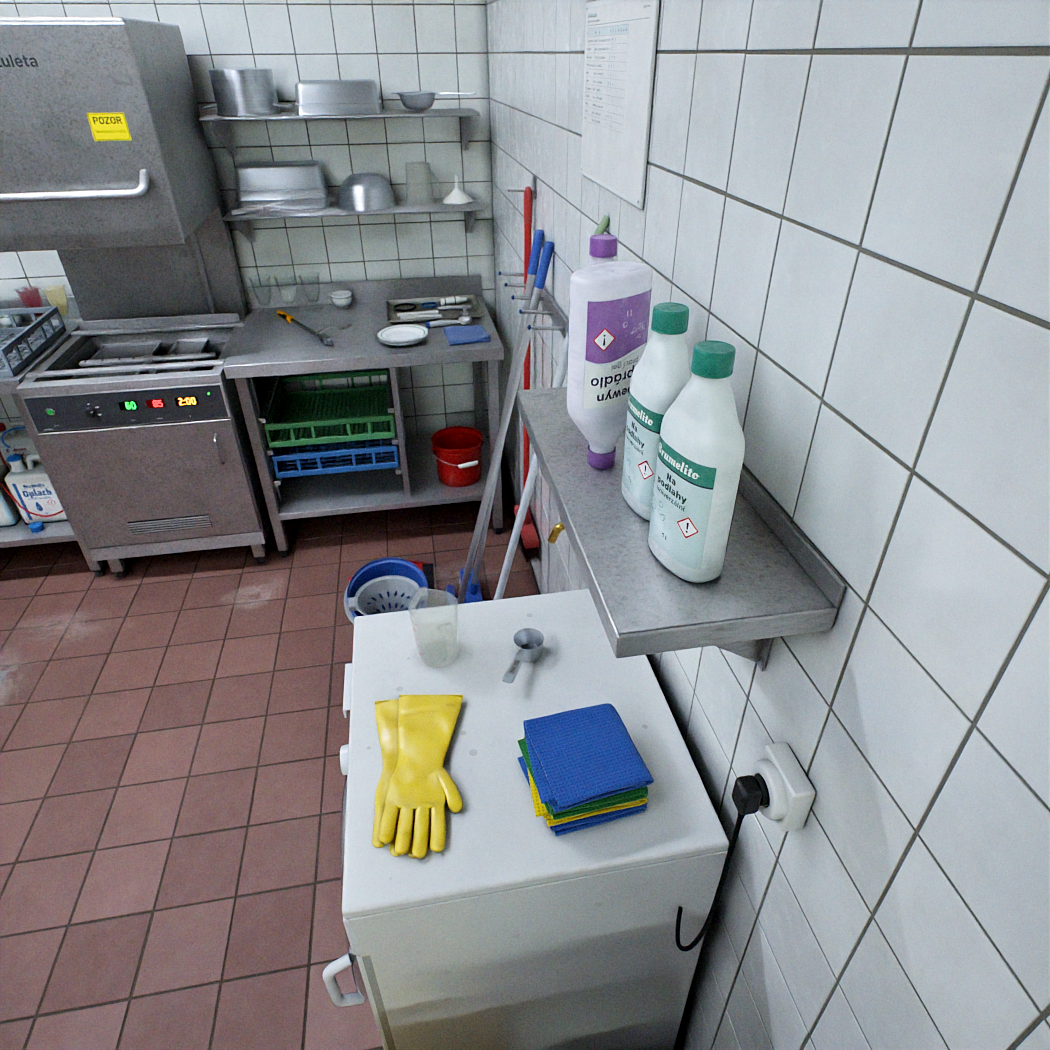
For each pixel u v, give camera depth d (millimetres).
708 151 917
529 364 2346
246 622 2656
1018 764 518
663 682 1336
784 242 759
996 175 484
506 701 1228
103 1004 1591
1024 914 527
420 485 3063
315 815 1983
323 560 2978
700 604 729
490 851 997
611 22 1215
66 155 2022
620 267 851
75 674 2438
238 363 2496
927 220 551
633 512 875
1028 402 478
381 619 1408
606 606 728
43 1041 1531
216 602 2754
